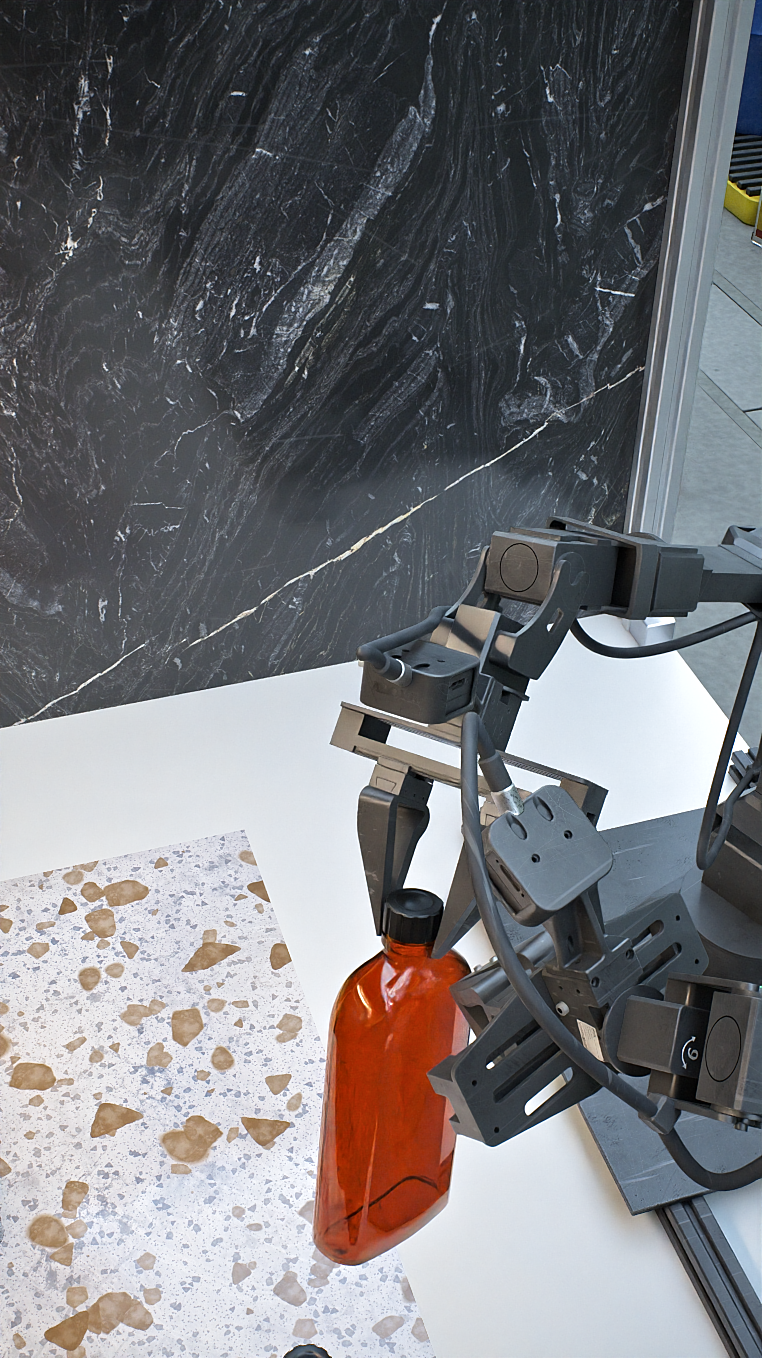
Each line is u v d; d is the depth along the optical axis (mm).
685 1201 1204
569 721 1676
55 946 1424
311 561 1650
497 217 1473
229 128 1343
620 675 1738
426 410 1579
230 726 1663
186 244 1394
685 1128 1242
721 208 1496
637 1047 677
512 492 1677
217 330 1455
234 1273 1179
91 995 1381
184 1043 1342
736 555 1017
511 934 1395
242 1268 1182
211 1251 1193
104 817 1554
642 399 1649
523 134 1430
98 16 1255
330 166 1392
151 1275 1177
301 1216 1217
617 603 889
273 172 1379
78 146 1313
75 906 1461
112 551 1566
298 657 1724
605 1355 1135
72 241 1361
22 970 1402
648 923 744
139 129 1320
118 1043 1341
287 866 1506
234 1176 1243
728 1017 635
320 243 1434
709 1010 681
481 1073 690
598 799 821
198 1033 1351
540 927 1402
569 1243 1203
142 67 1290
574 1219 1219
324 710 1685
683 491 3405
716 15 1375
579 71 1410
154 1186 1235
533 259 1512
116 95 1297
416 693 752
